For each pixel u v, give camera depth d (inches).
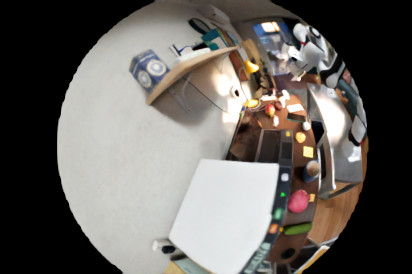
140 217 8.86
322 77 4.72
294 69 9.74
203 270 7.48
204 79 19.35
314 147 12.93
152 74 6.36
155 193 11.63
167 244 9.86
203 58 6.89
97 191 4.57
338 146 8.18
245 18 31.77
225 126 26.41
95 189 4.38
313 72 48.27
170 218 12.96
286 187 7.09
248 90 46.77
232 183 10.26
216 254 5.52
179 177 15.24
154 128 11.89
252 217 6.92
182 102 15.19
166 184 13.26
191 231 8.57
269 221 5.87
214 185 11.28
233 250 5.30
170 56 11.73
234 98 31.44
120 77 6.40
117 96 6.94
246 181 9.54
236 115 32.25
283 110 22.91
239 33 57.42
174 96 13.84
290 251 4.41
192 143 17.51
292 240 6.21
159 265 6.62
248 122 18.90
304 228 5.72
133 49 5.83
